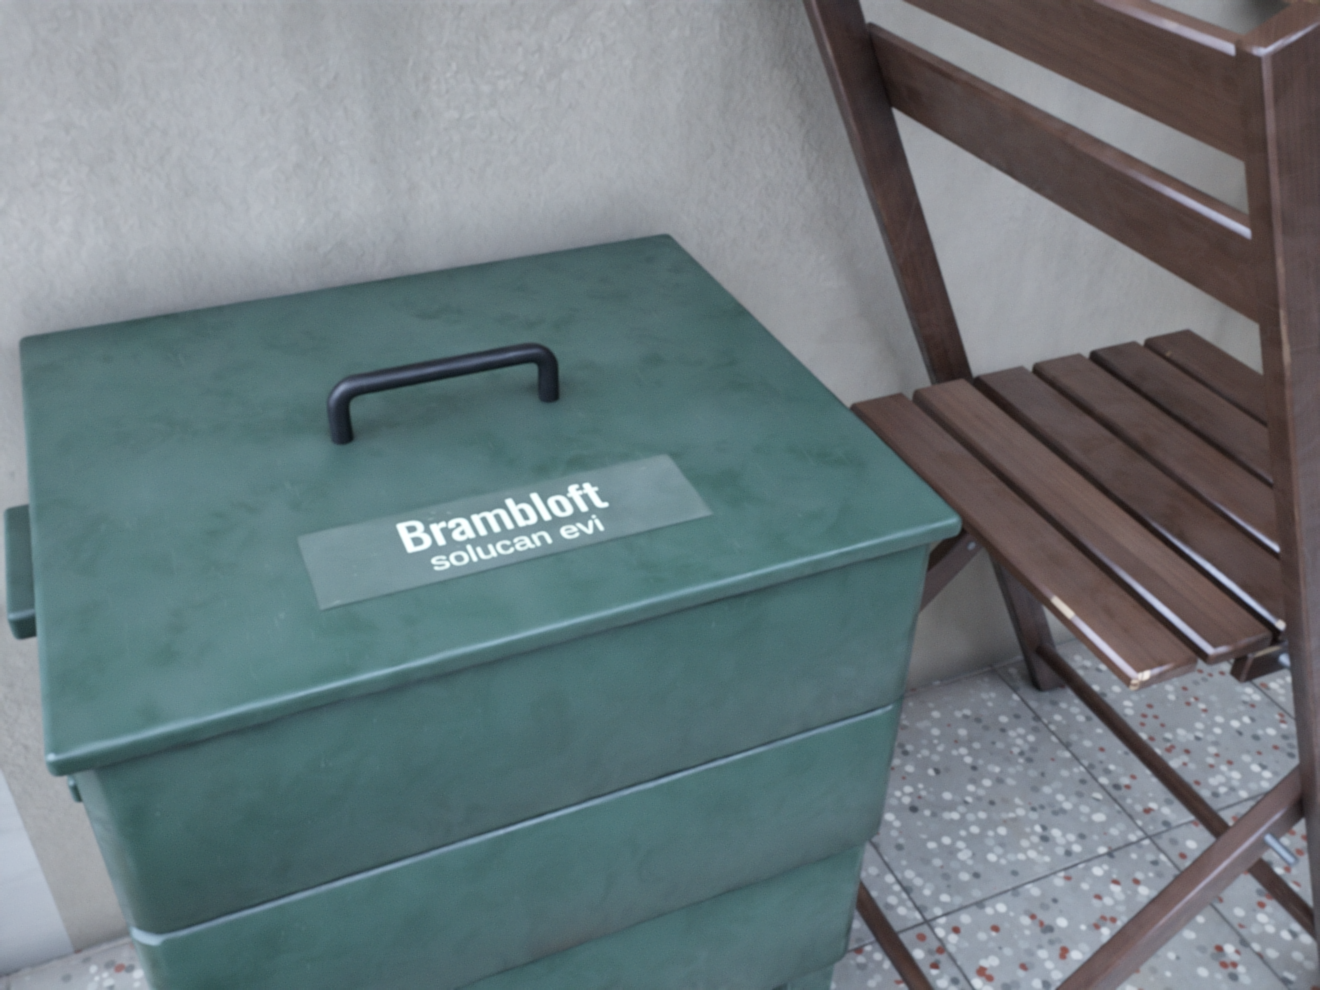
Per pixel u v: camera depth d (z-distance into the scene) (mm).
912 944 1131
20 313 799
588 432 717
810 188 983
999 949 1129
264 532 638
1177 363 1073
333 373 765
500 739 619
